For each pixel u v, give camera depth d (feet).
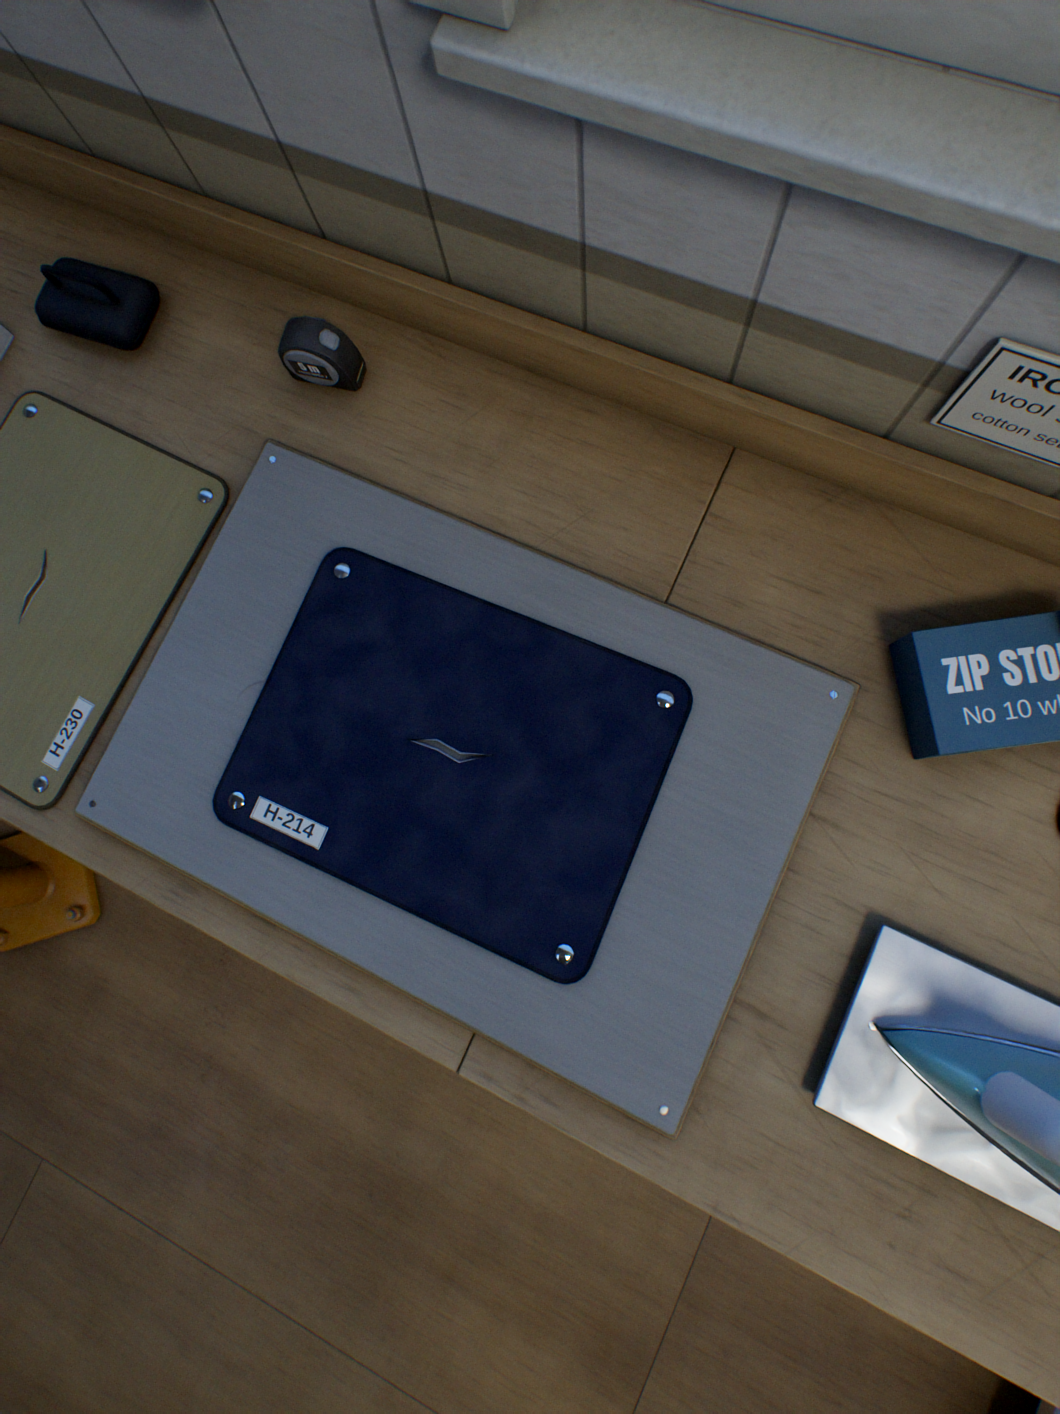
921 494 2.081
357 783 2.149
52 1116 5.008
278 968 2.161
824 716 2.056
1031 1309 1.830
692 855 2.031
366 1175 4.738
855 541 2.195
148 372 2.549
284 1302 4.663
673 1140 1.945
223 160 2.169
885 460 2.008
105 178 2.438
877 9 1.222
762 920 2.009
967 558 2.153
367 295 2.397
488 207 1.863
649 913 2.017
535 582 2.208
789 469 2.253
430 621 2.209
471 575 2.233
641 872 2.037
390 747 2.157
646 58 1.322
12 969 5.209
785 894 2.050
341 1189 4.740
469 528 2.259
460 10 1.358
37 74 2.178
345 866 2.112
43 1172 4.952
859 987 1.934
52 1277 4.833
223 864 2.163
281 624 2.271
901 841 2.042
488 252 2.028
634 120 1.346
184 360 2.542
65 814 2.310
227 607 2.299
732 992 1.986
